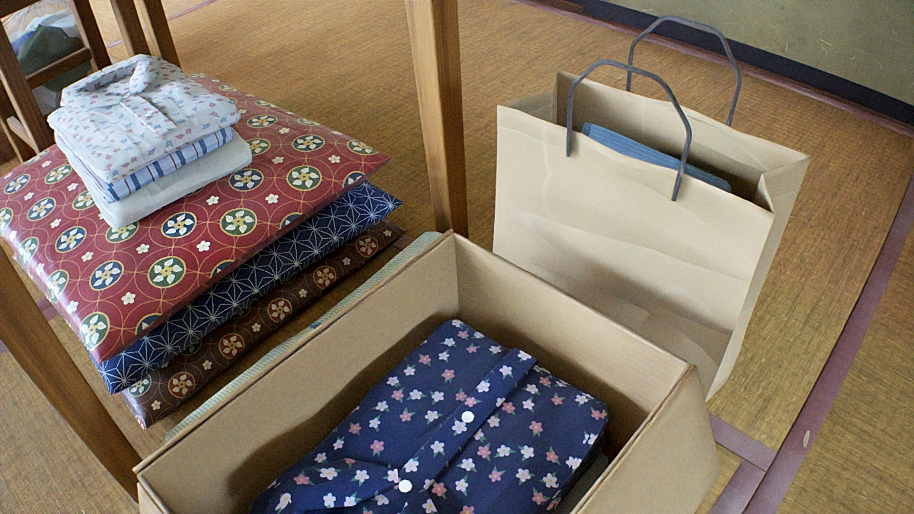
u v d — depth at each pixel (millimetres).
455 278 614
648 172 502
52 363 482
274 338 803
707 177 534
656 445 428
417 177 1036
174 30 1592
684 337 572
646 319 592
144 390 698
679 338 575
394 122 1165
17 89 831
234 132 803
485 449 481
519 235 648
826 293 807
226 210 723
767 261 579
